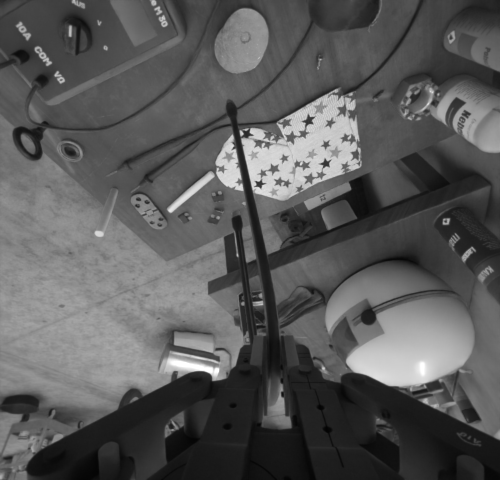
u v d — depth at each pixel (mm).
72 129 375
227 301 706
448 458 74
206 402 105
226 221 522
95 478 76
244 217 520
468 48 316
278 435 80
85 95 354
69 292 2002
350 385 101
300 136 416
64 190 1436
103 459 74
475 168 560
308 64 355
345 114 400
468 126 345
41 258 1747
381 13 326
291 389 106
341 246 604
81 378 3020
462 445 73
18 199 1445
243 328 621
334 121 405
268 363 149
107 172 430
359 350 590
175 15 281
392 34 342
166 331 2515
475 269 491
